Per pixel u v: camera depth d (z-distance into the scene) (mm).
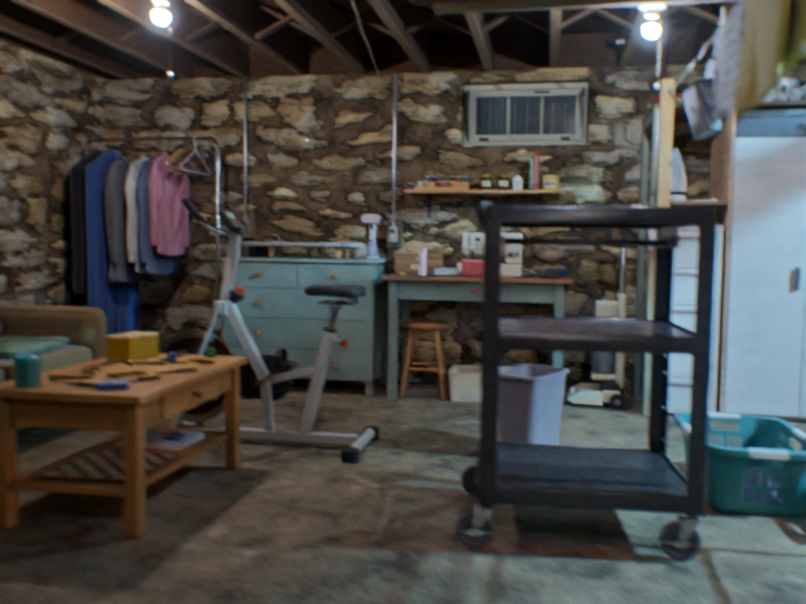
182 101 5439
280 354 3433
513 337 2368
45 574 2230
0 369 3227
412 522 2666
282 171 5345
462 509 2803
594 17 4689
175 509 2769
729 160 4265
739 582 2237
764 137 4196
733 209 4236
